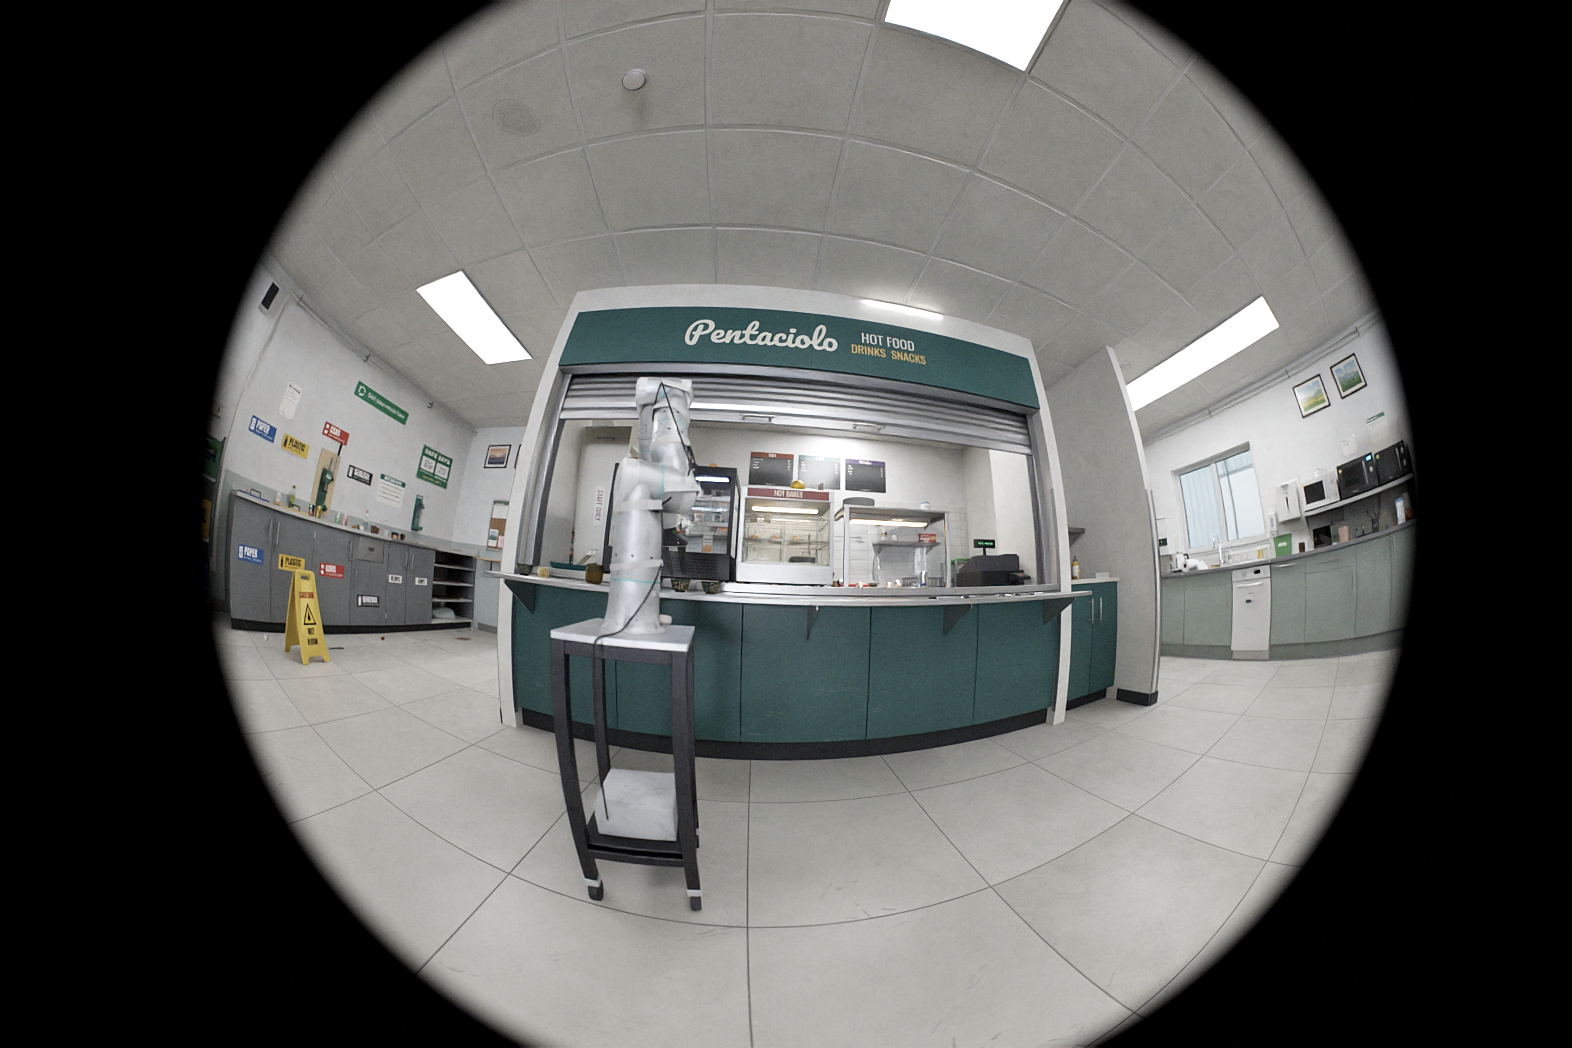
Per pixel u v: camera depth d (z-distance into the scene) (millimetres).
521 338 2160
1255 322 1016
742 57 576
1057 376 2599
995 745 1548
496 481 3573
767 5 326
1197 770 652
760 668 1578
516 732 1241
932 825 936
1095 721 1545
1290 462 1275
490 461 3598
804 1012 213
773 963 362
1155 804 617
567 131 733
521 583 1375
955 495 4322
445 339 1867
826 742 1572
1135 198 833
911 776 1335
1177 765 768
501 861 429
